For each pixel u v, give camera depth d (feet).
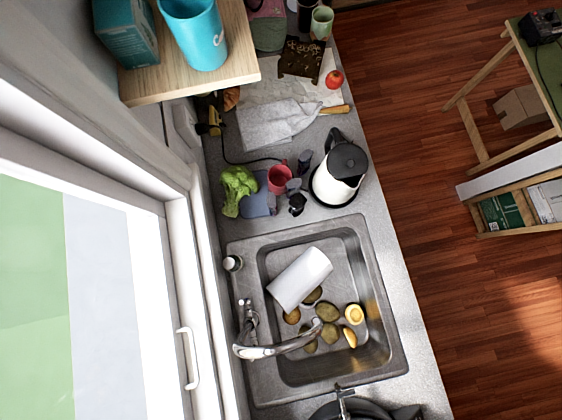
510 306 5.429
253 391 2.521
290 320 3.074
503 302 5.448
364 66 6.641
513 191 4.611
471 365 5.223
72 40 1.102
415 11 6.944
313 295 3.013
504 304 5.440
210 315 1.996
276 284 2.790
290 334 3.148
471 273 5.577
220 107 3.156
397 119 6.329
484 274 5.567
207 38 1.205
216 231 2.787
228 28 1.457
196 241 2.126
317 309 3.054
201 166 2.770
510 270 5.573
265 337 2.621
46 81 0.874
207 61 1.326
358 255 2.932
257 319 2.538
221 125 2.981
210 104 3.043
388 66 6.627
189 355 1.880
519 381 5.149
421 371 2.538
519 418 5.023
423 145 6.181
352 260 3.176
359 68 6.633
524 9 6.887
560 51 3.924
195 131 2.371
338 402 2.185
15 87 0.783
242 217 2.867
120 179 1.536
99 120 1.123
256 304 2.685
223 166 3.003
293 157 3.008
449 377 5.189
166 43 1.445
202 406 1.813
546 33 3.764
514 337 5.310
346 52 6.735
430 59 6.643
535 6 6.899
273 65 3.255
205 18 1.118
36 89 0.860
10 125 0.925
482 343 5.300
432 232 5.768
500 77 6.500
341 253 3.328
